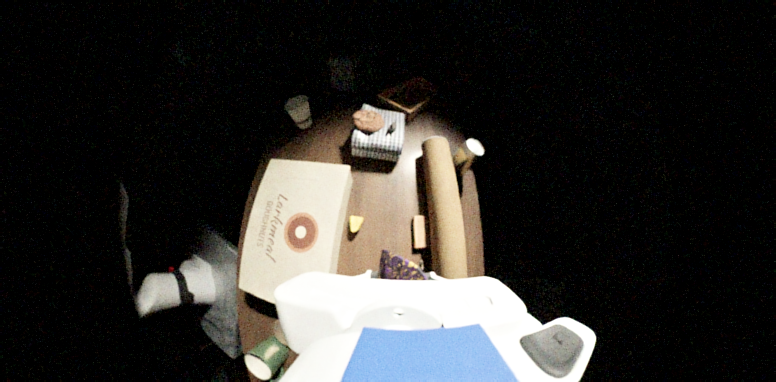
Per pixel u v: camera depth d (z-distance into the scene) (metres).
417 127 0.484
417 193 0.408
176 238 0.431
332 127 0.431
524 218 1.385
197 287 0.169
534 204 1.491
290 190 0.286
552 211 1.557
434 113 0.527
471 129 1.631
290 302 0.065
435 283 0.123
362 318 0.071
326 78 0.406
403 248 0.360
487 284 0.110
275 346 0.198
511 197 1.427
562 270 1.243
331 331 0.063
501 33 3.069
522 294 1.118
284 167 0.298
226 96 0.561
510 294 0.085
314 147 0.400
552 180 1.393
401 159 0.432
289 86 1.440
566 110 1.212
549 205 1.574
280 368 0.182
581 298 0.922
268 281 0.223
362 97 0.496
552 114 1.515
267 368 0.156
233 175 0.981
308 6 1.048
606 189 0.782
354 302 0.092
